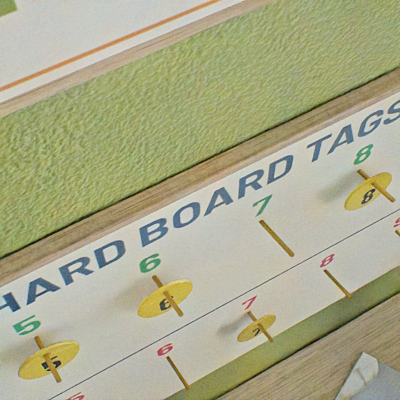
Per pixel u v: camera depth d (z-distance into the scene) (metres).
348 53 0.390
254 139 0.404
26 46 0.252
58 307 0.415
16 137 0.300
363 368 0.885
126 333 0.506
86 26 0.259
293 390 0.877
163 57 0.310
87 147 0.332
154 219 0.392
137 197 0.384
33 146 0.311
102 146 0.338
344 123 0.423
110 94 0.311
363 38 0.386
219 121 0.375
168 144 0.367
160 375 0.629
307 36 0.356
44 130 0.306
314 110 0.415
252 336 0.630
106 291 0.433
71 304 0.421
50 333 0.438
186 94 0.340
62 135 0.316
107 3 0.256
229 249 0.483
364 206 0.560
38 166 0.324
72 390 0.540
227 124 0.382
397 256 0.739
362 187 0.481
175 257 0.447
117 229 0.380
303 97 0.402
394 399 0.864
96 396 0.581
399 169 0.535
